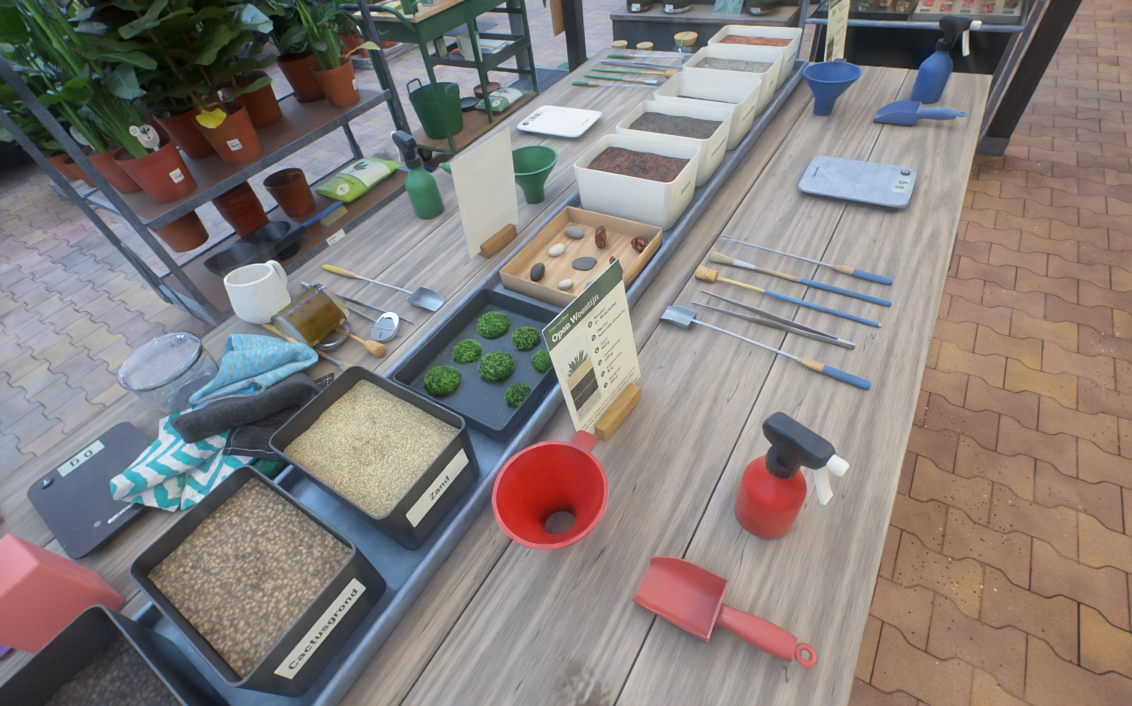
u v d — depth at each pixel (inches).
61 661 20.06
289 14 87.86
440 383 30.82
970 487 60.22
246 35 75.39
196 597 21.07
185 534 22.93
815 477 19.27
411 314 37.16
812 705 19.13
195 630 20.22
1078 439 62.61
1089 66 127.11
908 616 52.12
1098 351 70.79
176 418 29.48
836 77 49.56
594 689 20.28
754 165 45.40
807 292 33.89
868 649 50.62
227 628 20.13
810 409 27.79
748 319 32.66
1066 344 72.20
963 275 83.69
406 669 21.56
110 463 29.93
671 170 39.69
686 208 41.82
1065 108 115.04
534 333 33.14
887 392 27.94
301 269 42.78
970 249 87.66
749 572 22.54
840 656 20.06
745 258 36.97
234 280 37.21
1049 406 66.05
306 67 96.98
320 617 20.05
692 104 45.88
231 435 27.81
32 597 21.56
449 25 108.69
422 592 23.64
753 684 19.78
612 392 28.11
